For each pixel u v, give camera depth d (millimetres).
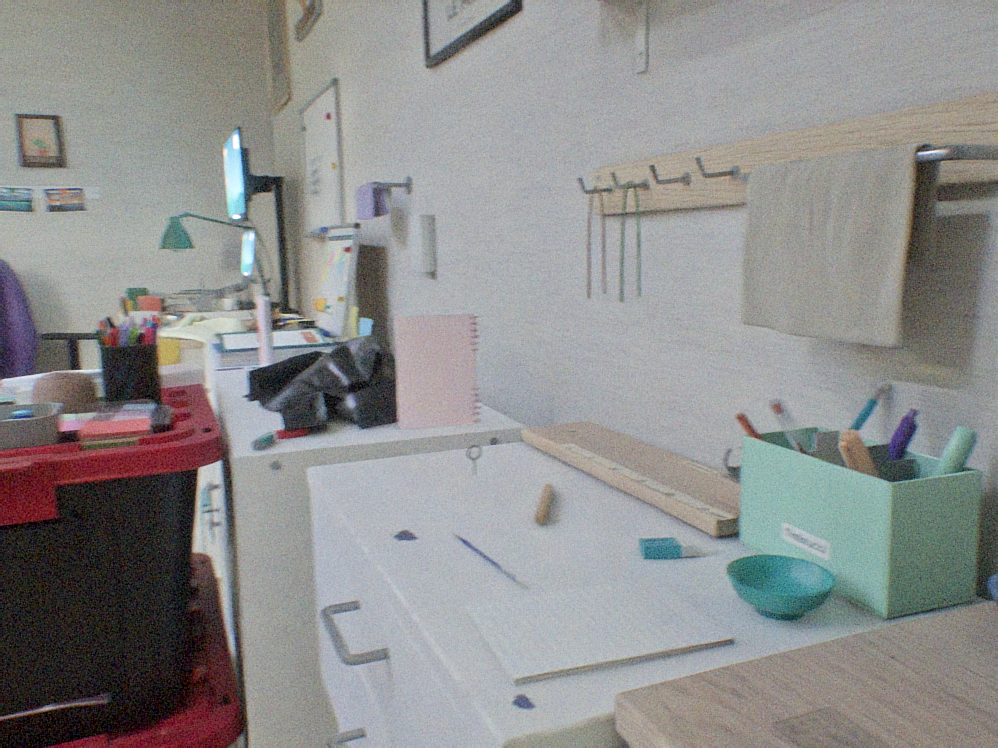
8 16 3359
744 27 806
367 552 707
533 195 1272
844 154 618
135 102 3566
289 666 1075
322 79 2654
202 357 2427
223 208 3752
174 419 1160
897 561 559
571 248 1169
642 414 1028
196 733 1064
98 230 3574
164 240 3279
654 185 942
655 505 795
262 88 3751
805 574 594
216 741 1069
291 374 1350
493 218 1426
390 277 2078
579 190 1135
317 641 1084
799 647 528
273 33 3421
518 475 927
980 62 587
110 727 1078
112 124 3544
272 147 3792
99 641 1049
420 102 1749
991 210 586
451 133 1588
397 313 2043
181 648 1116
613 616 564
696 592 611
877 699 432
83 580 1017
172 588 1069
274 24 3377
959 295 614
